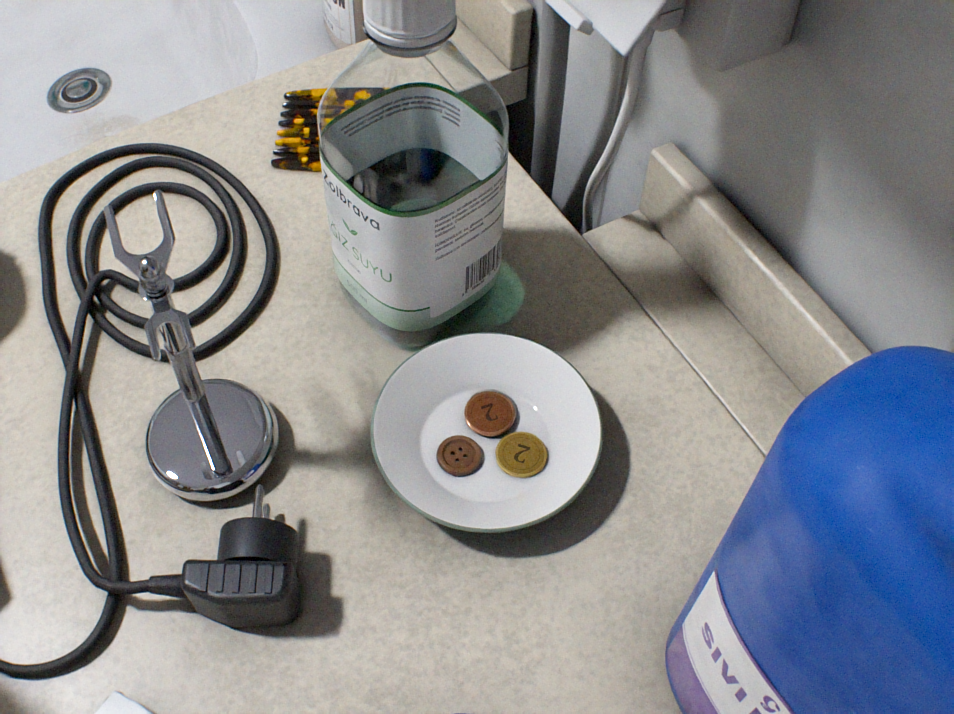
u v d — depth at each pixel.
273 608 0.427
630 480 0.497
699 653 0.384
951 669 0.242
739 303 0.544
